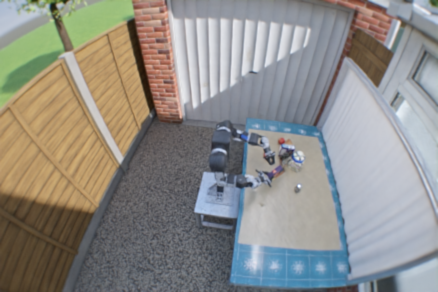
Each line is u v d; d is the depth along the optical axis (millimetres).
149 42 2138
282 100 2643
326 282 1018
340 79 1519
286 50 2090
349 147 1377
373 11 1375
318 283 1021
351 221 1189
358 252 1027
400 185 777
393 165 857
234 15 1884
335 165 1587
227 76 2510
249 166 1666
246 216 1366
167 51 2212
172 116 3054
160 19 1904
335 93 1628
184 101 2942
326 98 2373
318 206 1396
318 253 1156
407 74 907
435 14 582
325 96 2409
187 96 2866
